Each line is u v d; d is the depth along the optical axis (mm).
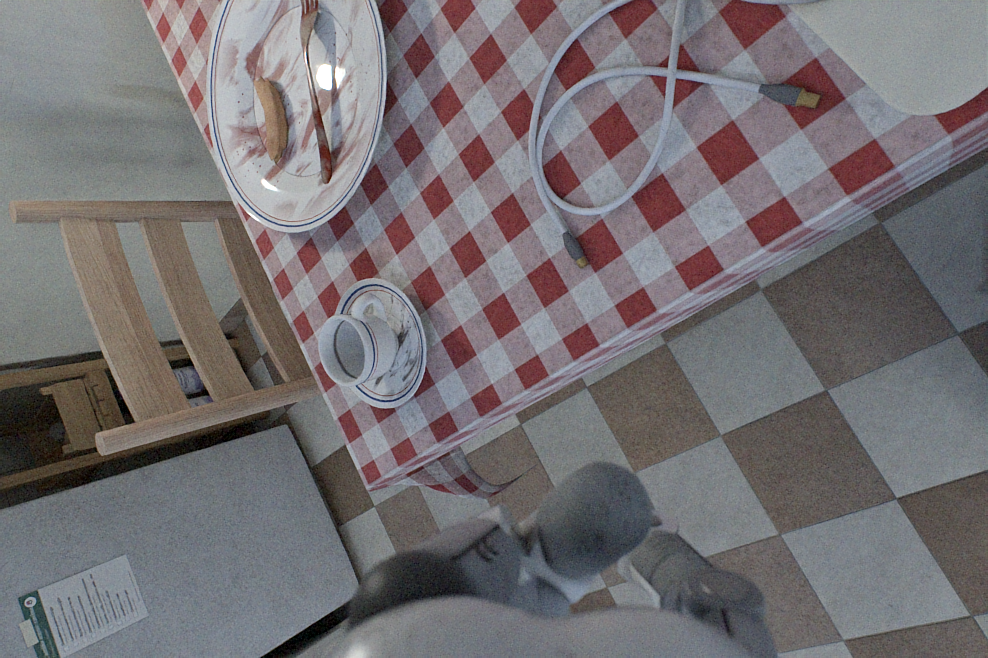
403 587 85
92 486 1433
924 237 927
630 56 393
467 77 469
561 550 133
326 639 1678
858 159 329
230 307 1904
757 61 351
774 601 1131
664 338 1186
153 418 738
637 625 75
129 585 1378
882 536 1013
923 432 961
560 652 72
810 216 346
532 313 463
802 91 333
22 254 1223
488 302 486
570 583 139
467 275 495
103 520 1408
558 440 1360
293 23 567
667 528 170
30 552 1287
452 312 509
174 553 1475
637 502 128
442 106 486
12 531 1288
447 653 70
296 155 590
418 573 86
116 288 807
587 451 1321
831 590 1071
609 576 1331
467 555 101
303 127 579
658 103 387
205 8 653
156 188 1237
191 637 1412
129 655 1316
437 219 505
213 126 634
